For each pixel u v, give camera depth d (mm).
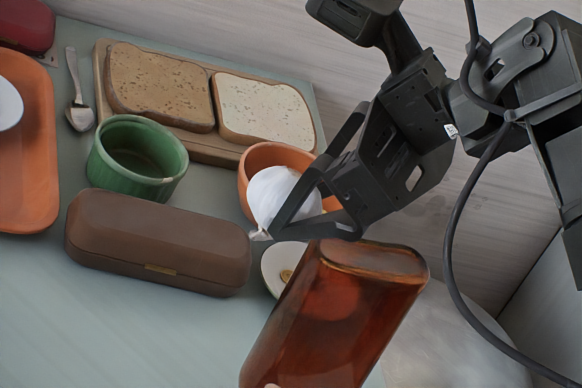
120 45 1423
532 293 1814
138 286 1211
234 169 1389
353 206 838
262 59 1544
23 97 1330
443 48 1570
